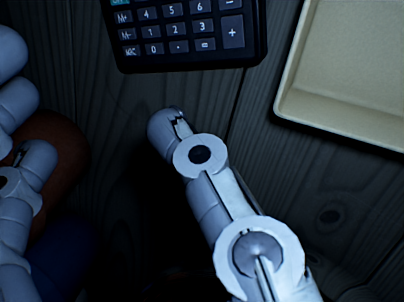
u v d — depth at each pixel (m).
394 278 0.247
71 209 0.372
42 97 0.301
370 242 0.240
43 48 0.273
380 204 0.223
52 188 0.259
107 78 0.262
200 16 0.194
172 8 0.197
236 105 0.229
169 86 0.243
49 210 0.263
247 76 0.215
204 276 0.193
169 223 0.318
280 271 0.078
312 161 0.227
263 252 0.081
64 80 0.281
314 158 0.225
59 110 0.301
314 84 0.199
